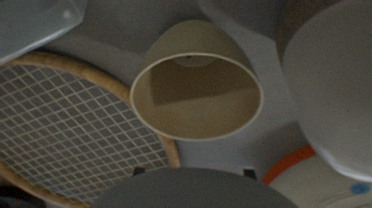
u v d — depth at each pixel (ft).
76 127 1.546
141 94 1.127
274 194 0.381
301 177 1.419
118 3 1.142
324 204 1.442
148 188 0.380
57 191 1.888
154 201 0.355
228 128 1.116
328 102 0.772
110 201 0.387
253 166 1.576
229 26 1.149
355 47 0.761
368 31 0.765
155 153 1.536
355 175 0.813
